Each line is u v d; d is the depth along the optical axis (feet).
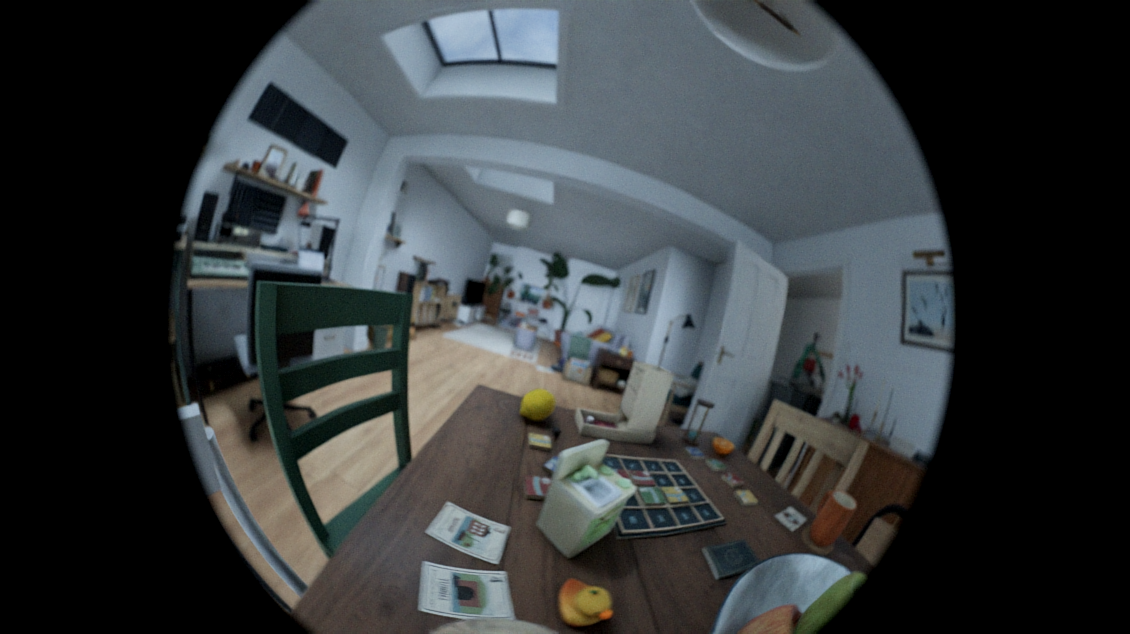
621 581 0.569
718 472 1.463
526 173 6.798
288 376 0.679
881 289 2.067
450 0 1.361
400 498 0.694
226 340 1.525
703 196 6.312
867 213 2.135
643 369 1.869
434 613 0.281
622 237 12.169
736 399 6.300
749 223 6.433
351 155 4.712
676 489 1.170
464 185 10.674
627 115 4.219
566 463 0.803
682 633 0.270
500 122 5.414
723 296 7.255
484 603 0.390
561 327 21.014
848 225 3.095
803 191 3.519
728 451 1.706
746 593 0.286
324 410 3.267
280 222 2.961
